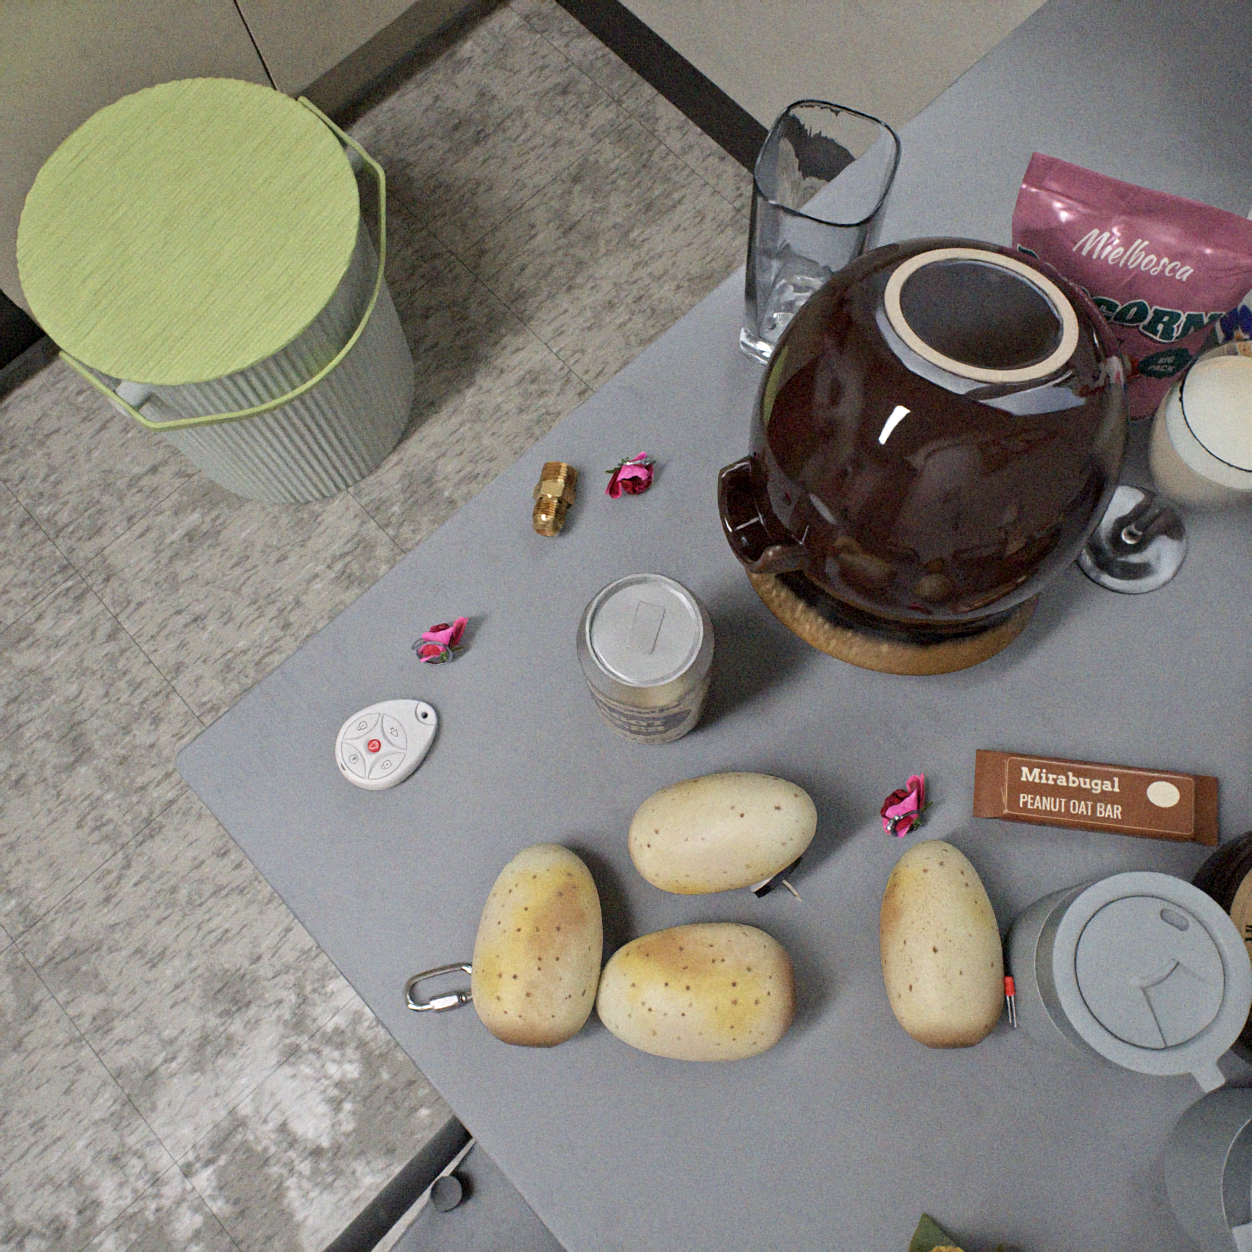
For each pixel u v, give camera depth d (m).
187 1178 1.342
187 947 1.411
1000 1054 0.647
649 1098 0.649
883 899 0.639
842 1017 0.656
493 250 1.643
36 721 1.494
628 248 1.634
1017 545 0.560
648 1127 0.645
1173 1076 0.640
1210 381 0.580
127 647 1.514
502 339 1.606
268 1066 1.370
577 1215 0.635
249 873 1.430
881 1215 0.628
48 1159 1.355
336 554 1.534
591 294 1.617
